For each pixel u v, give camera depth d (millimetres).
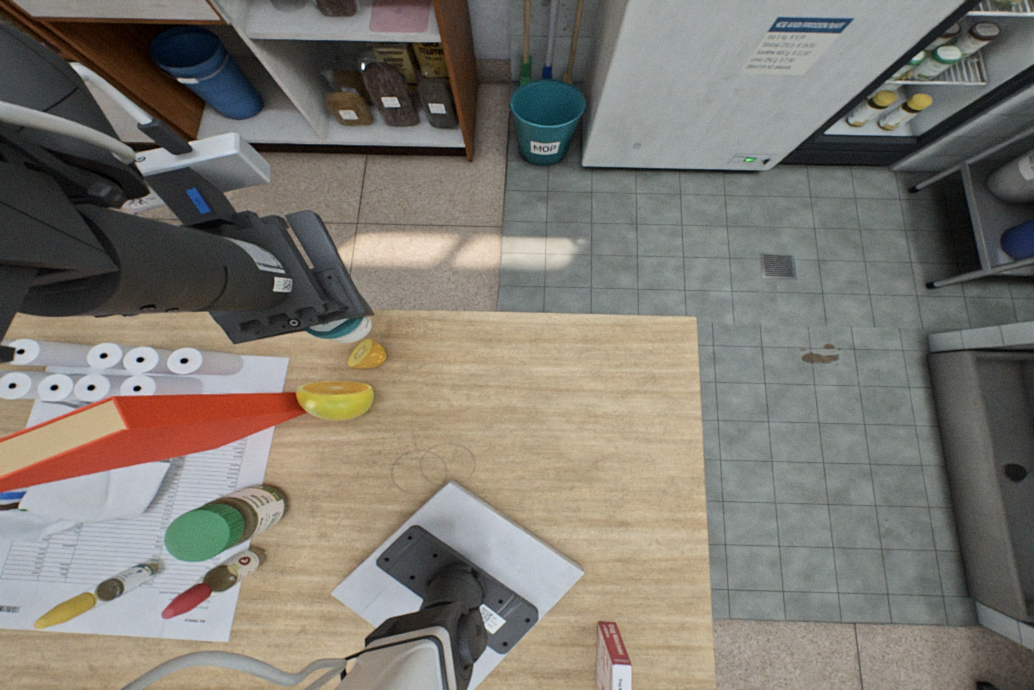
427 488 407
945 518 1193
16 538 375
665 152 1302
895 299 1339
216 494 406
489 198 1426
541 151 1340
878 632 1133
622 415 423
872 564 1167
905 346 1305
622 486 408
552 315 446
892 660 1118
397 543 373
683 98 1061
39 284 101
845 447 1237
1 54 101
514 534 383
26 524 391
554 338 441
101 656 376
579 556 394
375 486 408
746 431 1248
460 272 1366
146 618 382
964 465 1172
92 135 102
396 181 1441
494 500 405
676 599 386
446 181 1441
